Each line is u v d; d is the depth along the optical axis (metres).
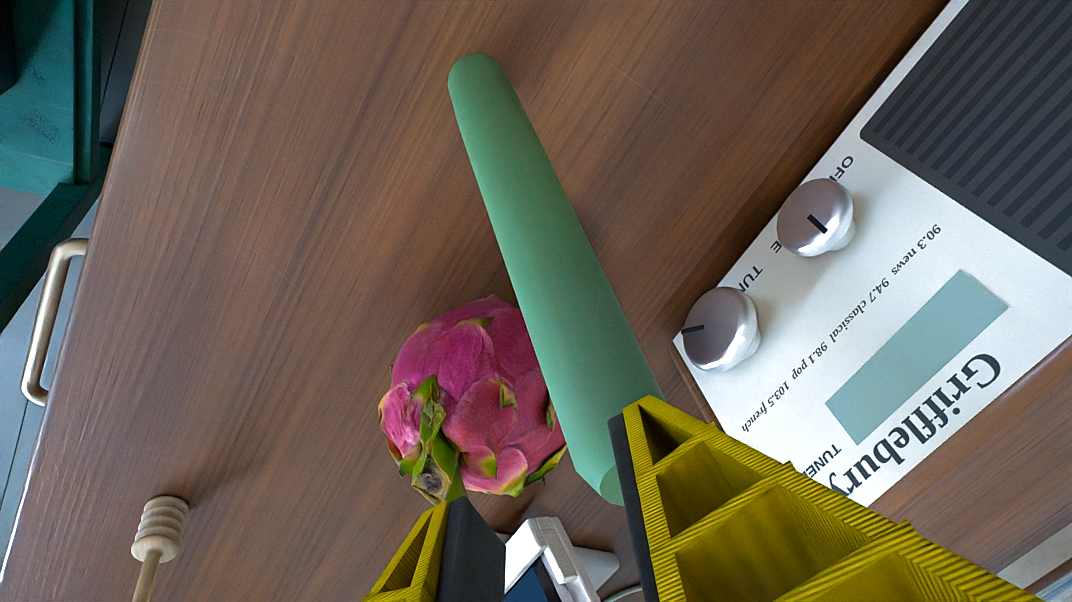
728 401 0.270
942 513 0.208
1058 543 0.319
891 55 0.259
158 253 0.246
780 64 0.251
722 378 0.277
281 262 0.259
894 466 0.202
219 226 0.244
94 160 0.885
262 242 0.252
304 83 0.220
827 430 0.226
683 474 0.051
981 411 0.187
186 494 0.323
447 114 0.237
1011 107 0.206
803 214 0.240
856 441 0.215
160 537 0.302
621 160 0.262
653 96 0.249
